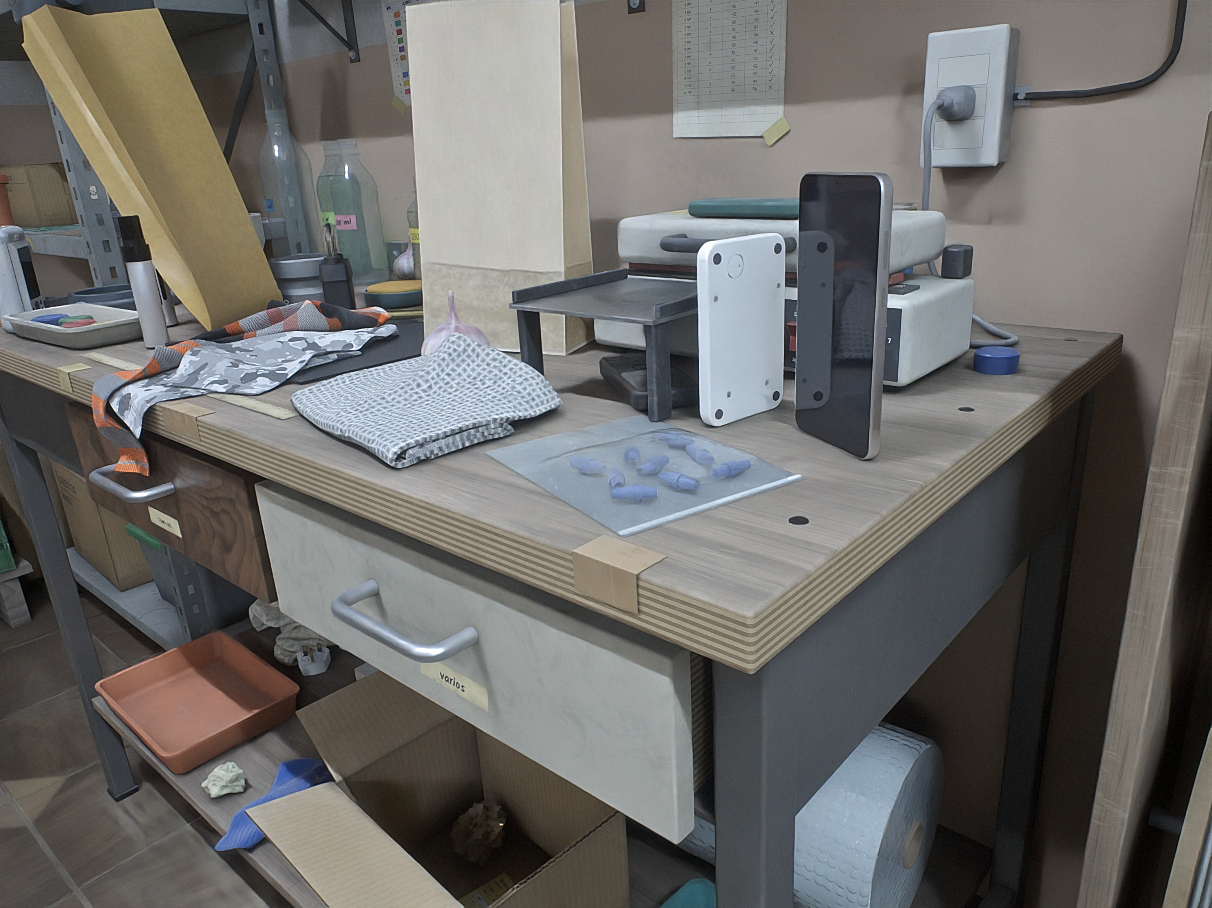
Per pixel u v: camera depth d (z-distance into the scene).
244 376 0.743
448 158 0.777
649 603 0.387
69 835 1.372
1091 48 0.730
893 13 0.826
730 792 0.440
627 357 0.709
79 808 1.428
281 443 0.592
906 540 0.461
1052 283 0.803
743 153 0.974
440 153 0.779
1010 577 0.912
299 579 0.647
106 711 1.337
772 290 0.578
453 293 0.750
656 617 0.386
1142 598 0.545
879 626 0.507
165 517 0.800
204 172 1.015
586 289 0.695
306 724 0.963
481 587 0.488
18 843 1.361
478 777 1.081
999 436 0.548
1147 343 0.766
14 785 1.491
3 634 1.984
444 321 0.830
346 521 0.575
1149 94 0.713
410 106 1.324
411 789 1.009
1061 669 0.904
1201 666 0.814
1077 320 0.798
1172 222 0.728
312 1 1.407
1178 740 0.780
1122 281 0.765
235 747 1.239
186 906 1.228
